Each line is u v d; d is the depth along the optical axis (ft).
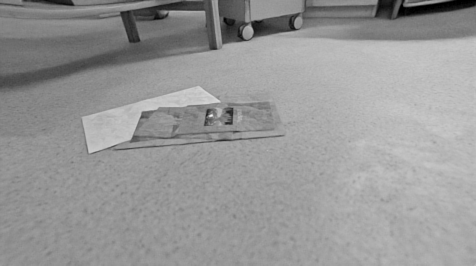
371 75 2.606
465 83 2.283
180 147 1.708
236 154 1.606
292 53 3.452
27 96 2.595
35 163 1.654
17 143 1.867
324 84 2.483
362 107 2.041
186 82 2.747
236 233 1.123
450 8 4.958
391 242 1.055
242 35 4.132
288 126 1.860
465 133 1.671
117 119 2.090
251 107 2.136
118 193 1.376
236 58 3.412
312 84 2.502
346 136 1.710
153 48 4.122
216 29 3.706
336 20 5.264
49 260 1.093
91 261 1.062
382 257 1.005
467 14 4.344
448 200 1.230
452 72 2.512
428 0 4.768
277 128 1.830
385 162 1.468
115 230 1.176
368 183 1.336
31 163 1.657
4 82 2.917
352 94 2.255
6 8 2.159
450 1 5.499
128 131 1.909
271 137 1.749
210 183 1.397
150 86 2.699
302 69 2.888
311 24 5.077
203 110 2.111
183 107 2.183
